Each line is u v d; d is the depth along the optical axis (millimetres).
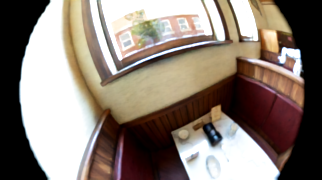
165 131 778
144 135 743
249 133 508
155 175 592
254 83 447
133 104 590
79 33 273
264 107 347
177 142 640
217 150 430
